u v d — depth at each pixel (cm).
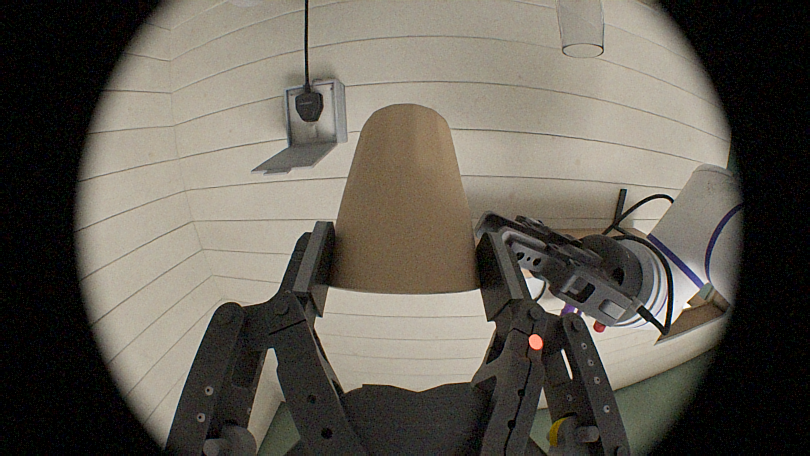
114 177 27.6
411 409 5.0
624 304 11.2
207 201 49.0
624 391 73.0
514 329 6.9
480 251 11.0
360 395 5.2
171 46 33.9
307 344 5.8
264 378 75.7
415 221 9.2
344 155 44.2
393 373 67.7
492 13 32.8
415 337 60.8
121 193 29.7
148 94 32.3
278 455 59.7
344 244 9.7
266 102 40.4
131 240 32.4
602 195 44.0
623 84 34.7
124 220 30.7
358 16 34.1
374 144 11.1
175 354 40.0
